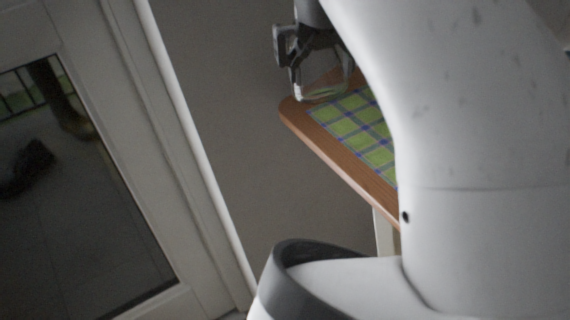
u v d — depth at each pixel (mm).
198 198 1231
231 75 945
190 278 1382
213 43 891
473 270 193
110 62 964
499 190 185
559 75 183
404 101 194
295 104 995
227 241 1360
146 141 1096
